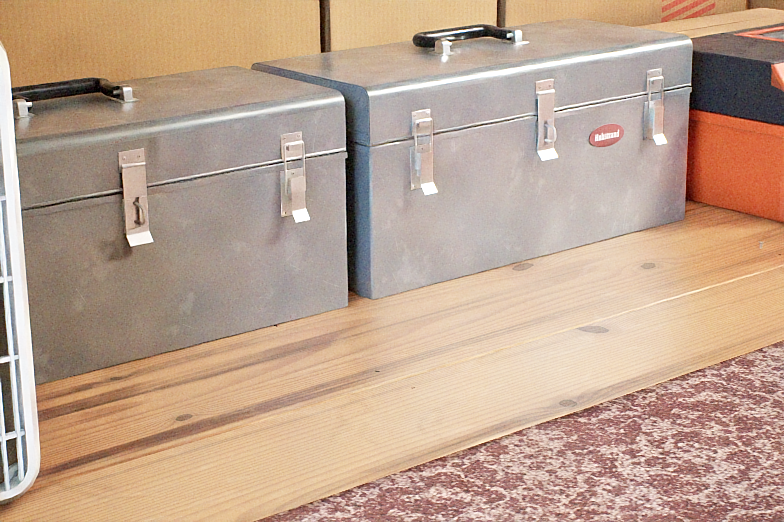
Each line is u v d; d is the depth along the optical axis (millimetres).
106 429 1442
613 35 2027
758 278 1844
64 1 1817
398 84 1745
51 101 1663
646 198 2029
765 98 2025
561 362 1591
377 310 1750
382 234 1769
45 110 1618
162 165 1577
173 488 1322
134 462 1373
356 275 1796
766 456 1354
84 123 1556
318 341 1657
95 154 1529
